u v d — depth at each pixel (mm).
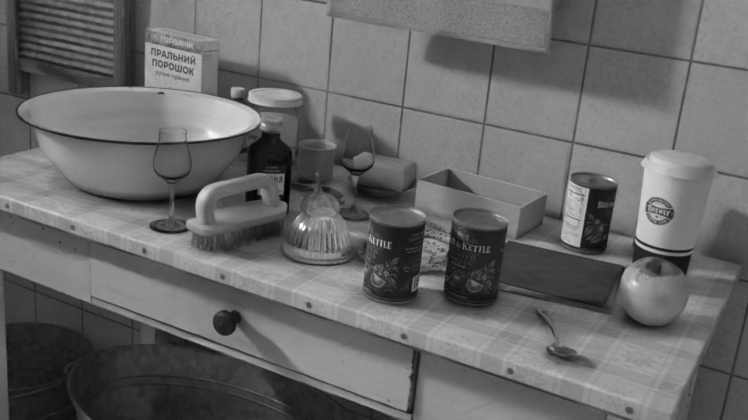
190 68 1598
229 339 1190
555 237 1349
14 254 1367
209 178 1353
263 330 1158
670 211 1150
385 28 1520
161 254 1169
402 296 1063
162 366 1716
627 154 1376
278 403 1665
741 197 1312
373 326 1036
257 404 1689
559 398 987
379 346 1078
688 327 1086
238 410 1707
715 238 1343
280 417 1666
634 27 1327
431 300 1090
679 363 993
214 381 1713
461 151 1507
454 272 1079
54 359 2043
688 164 1135
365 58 1552
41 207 1264
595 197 1265
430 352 1009
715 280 1243
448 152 1519
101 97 1509
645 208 1176
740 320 1354
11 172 1396
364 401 1115
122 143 1218
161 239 1193
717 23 1272
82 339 1991
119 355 1689
